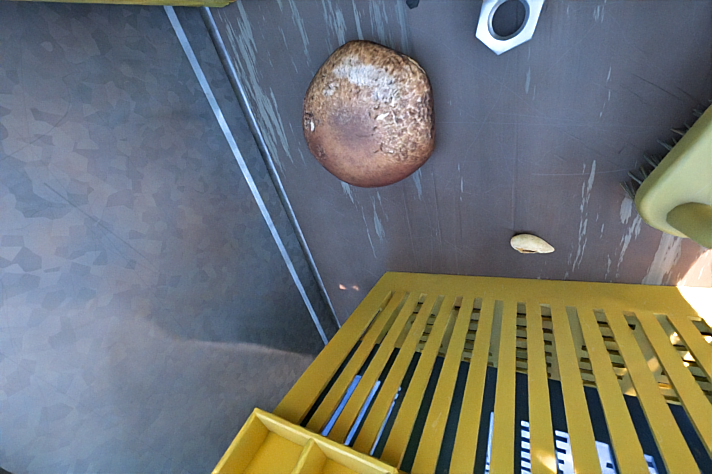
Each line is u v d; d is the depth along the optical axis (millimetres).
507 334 211
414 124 189
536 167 207
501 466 142
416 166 213
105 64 188
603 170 191
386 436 179
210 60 249
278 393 338
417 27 189
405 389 204
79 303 180
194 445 248
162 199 221
